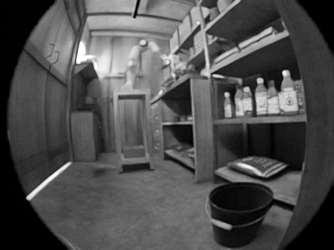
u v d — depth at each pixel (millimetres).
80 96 2500
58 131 1413
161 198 943
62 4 903
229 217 392
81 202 760
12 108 517
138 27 2738
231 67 1005
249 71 1075
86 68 2142
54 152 1200
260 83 826
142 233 546
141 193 1020
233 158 1314
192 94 1191
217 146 1147
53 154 1166
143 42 1664
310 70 85
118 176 1386
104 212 698
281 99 823
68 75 1738
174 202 880
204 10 1828
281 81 949
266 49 662
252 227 373
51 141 1187
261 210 361
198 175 1183
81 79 2500
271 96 712
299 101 684
